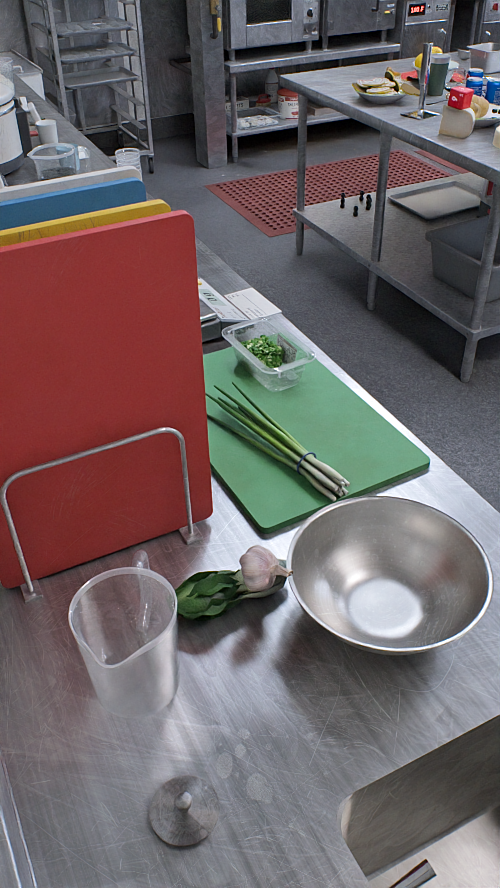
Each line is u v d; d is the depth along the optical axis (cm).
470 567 94.0
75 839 73.9
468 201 377.7
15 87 315.3
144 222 78.5
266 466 116.2
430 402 283.4
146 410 92.5
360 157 504.5
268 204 439.6
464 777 90.3
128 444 94.2
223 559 103.0
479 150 250.1
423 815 91.4
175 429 94.4
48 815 75.8
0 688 87.6
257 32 457.8
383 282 361.3
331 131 554.4
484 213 355.1
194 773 79.1
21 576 98.4
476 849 97.5
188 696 86.4
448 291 302.3
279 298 350.4
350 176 474.2
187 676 88.5
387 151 295.0
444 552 97.9
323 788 77.6
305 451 115.0
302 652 90.9
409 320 332.2
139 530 103.6
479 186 394.5
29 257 75.0
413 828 92.6
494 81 276.4
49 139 248.7
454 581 95.4
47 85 494.0
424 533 99.9
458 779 89.7
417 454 117.8
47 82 492.9
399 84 299.0
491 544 104.2
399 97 294.1
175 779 77.8
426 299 297.3
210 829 73.7
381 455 117.8
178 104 540.6
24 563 95.1
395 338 320.3
